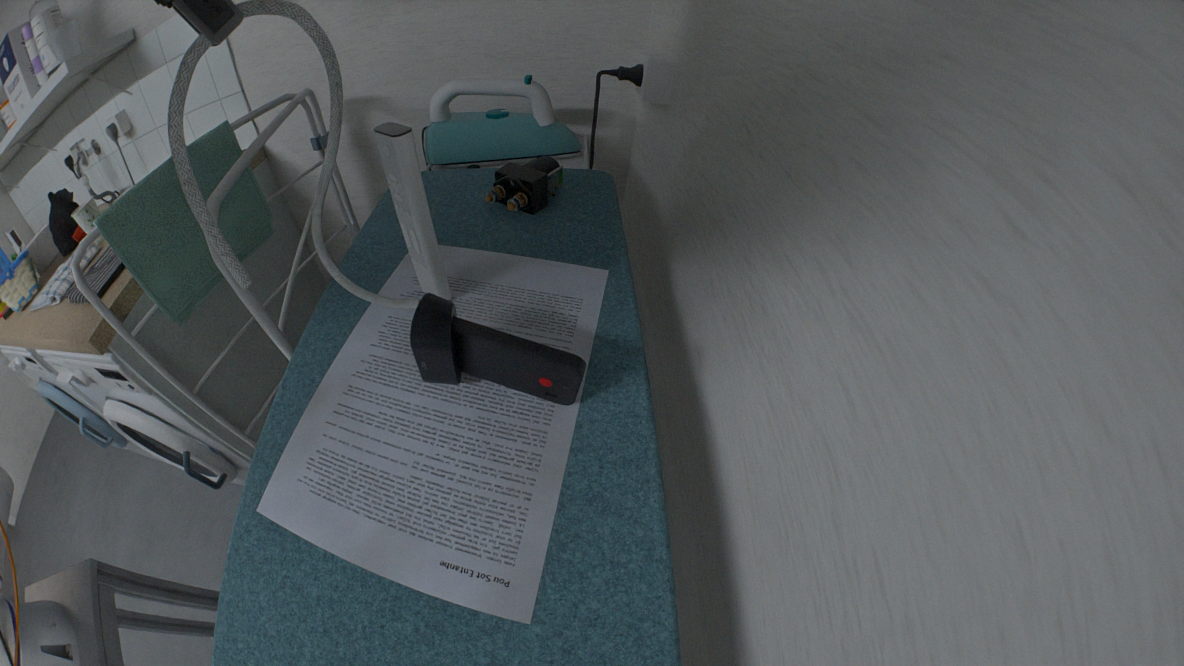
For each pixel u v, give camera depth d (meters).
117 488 0.766
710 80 0.318
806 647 0.157
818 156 0.178
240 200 0.466
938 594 0.086
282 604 0.172
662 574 0.220
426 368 0.264
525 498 0.247
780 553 0.208
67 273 0.300
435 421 0.278
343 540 0.211
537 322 0.347
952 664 0.065
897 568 0.112
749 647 0.218
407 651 0.173
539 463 0.264
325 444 0.253
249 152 0.295
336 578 0.194
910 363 0.123
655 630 0.196
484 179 0.513
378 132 0.221
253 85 0.507
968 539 0.080
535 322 0.347
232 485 0.946
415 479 0.247
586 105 0.673
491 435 0.275
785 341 0.227
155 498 0.815
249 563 0.183
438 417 0.280
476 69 0.595
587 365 0.321
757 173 0.252
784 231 0.224
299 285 0.869
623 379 0.315
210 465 0.606
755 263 0.266
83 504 0.641
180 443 0.528
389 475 0.246
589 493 0.253
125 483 0.796
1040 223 0.058
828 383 0.181
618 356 0.330
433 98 0.513
